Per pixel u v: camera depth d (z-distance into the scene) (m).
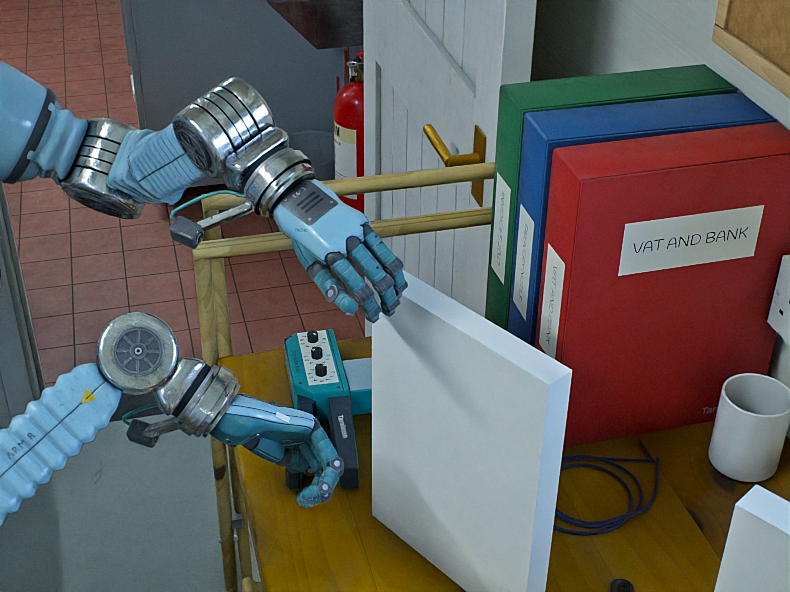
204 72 3.364
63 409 0.908
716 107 1.225
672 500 1.199
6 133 1.181
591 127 1.180
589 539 1.151
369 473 1.231
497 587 1.047
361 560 1.124
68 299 3.123
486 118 1.598
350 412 1.262
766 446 1.191
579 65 1.741
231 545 1.647
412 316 0.989
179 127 0.966
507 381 0.921
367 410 1.313
